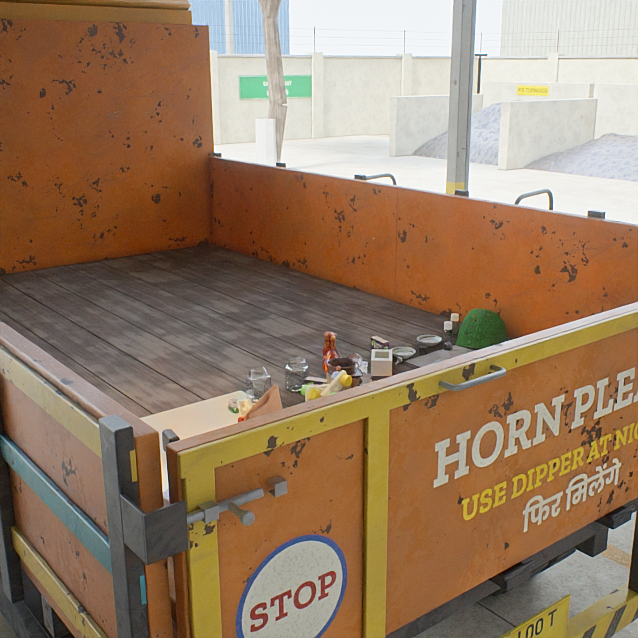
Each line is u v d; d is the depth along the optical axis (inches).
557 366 70.37
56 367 59.25
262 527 53.60
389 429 59.05
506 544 71.56
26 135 167.08
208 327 136.36
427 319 140.73
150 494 49.55
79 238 178.78
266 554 54.35
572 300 121.31
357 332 133.92
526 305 128.16
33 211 171.34
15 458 66.92
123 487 48.29
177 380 113.53
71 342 128.98
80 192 176.65
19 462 66.21
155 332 133.83
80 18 172.43
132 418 50.75
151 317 141.73
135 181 183.88
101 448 49.23
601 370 74.85
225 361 120.82
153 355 123.24
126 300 151.89
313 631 58.77
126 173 182.15
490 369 63.92
